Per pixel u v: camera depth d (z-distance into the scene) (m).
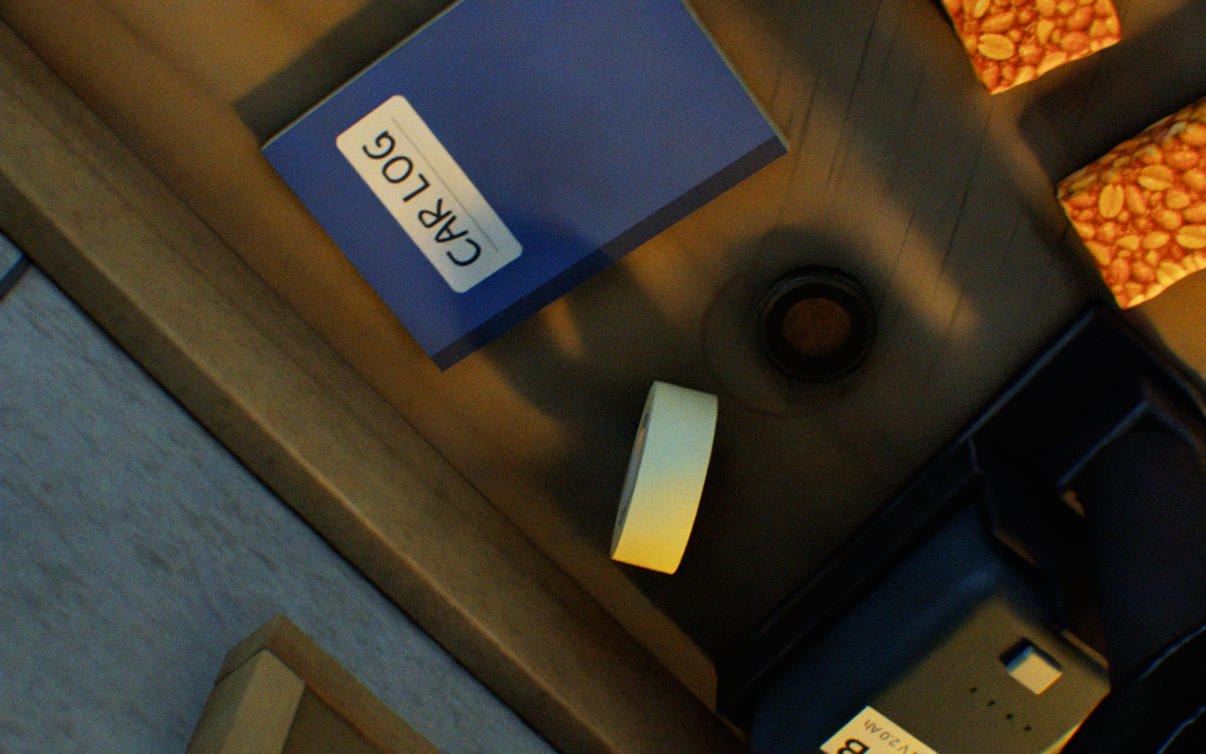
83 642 0.398
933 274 0.505
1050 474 0.512
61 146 0.479
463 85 0.482
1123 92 0.471
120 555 0.427
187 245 0.503
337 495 0.491
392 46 0.486
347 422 0.517
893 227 0.499
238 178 0.511
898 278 0.507
